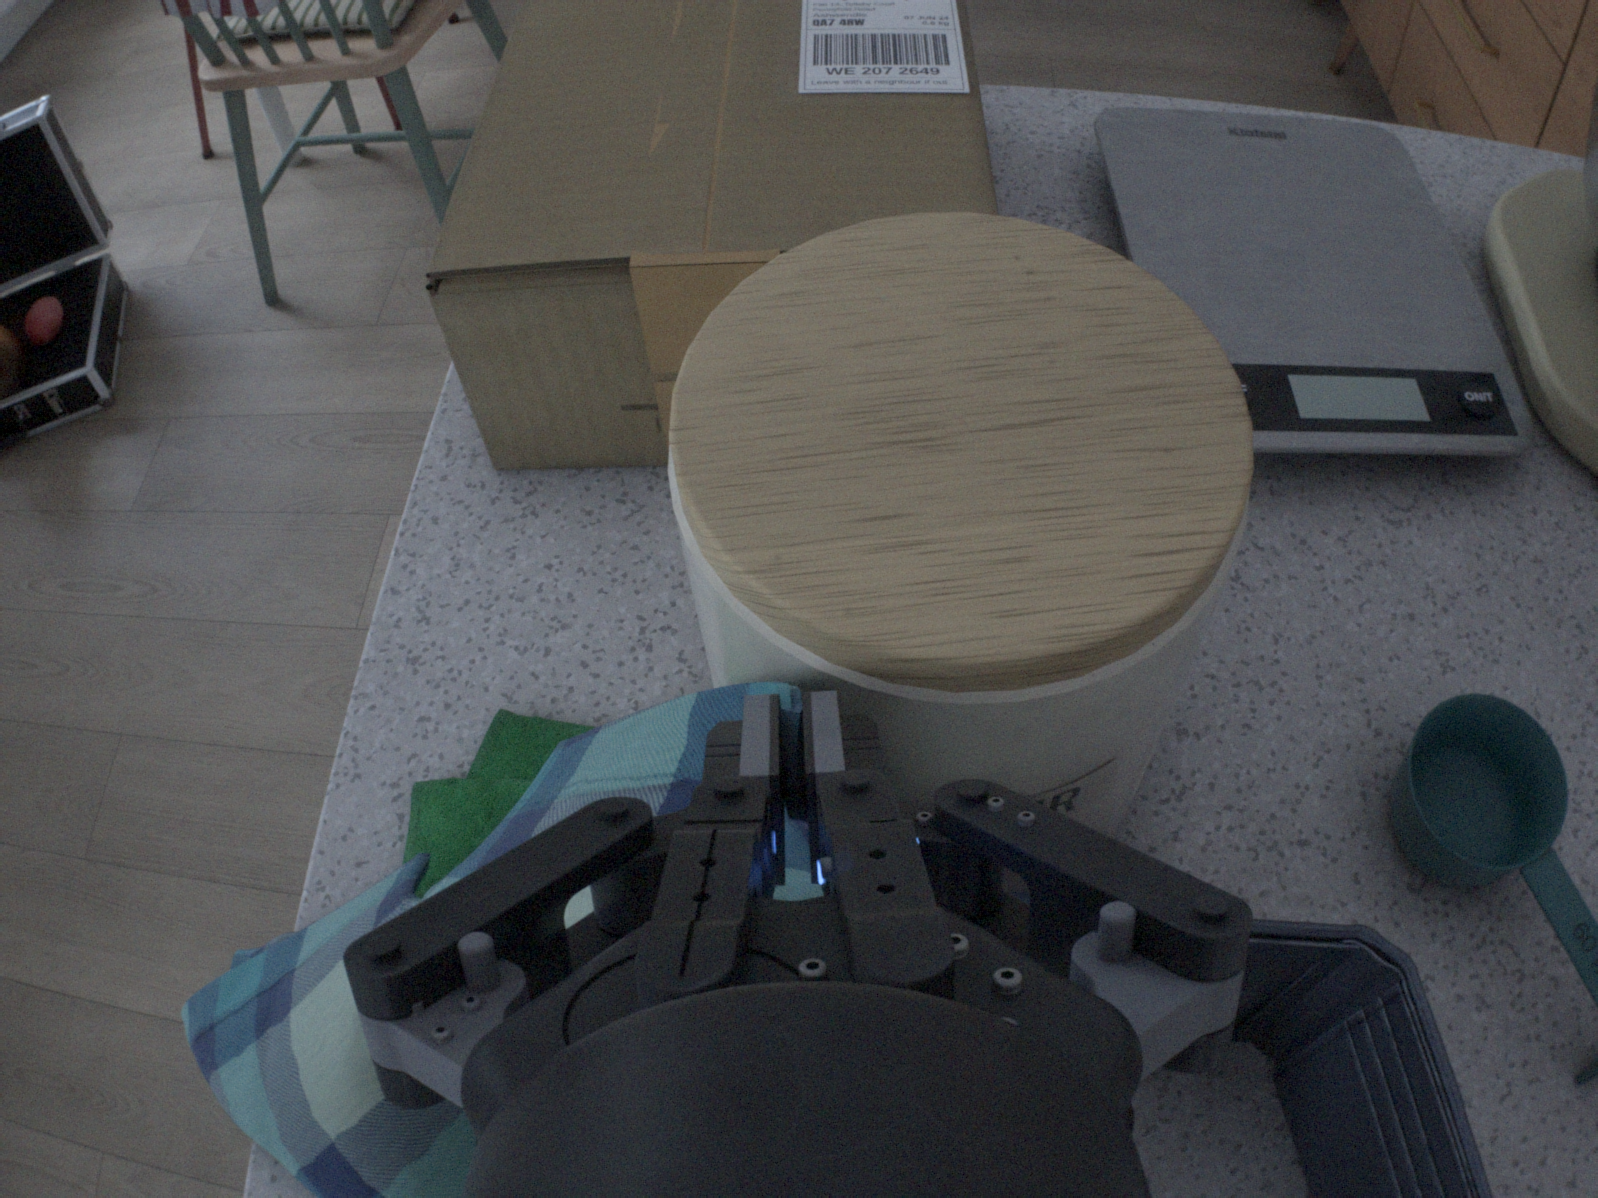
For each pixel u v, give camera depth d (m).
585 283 0.399
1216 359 0.277
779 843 0.214
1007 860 0.183
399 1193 0.312
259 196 1.745
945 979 0.142
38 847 1.398
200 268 1.977
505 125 0.442
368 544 1.617
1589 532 0.435
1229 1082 0.341
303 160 2.119
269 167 2.121
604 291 0.401
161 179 2.152
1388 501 0.450
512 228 0.407
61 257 1.888
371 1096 0.314
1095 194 0.553
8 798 1.439
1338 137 0.539
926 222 0.307
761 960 0.159
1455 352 0.460
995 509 0.258
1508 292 0.483
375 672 0.440
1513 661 0.408
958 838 0.191
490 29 1.794
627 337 0.419
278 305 1.897
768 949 0.162
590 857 0.185
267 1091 0.331
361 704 0.433
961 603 0.246
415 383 1.770
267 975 0.365
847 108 0.431
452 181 1.735
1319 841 0.380
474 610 0.451
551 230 0.405
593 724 0.423
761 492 0.264
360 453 1.705
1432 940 0.357
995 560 0.251
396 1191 0.312
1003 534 0.254
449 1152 0.319
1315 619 0.424
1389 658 0.413
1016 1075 0.106
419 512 0.477
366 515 1.644
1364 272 0.487
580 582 0.454
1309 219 0.506
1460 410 0.443
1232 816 0.388
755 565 0.254
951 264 0.298
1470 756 0.383
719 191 0.408
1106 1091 0.131
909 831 0.177
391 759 0.420
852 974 0.151
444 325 0.415
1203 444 0.264
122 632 1.570
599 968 0.159
